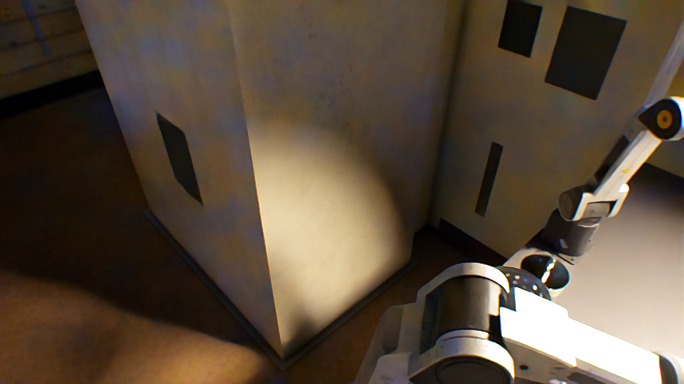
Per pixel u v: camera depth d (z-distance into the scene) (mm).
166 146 1546
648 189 1122
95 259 2032
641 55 1197
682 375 348
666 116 635
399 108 1374
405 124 1439
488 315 354
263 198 1152
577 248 933
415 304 414
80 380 1592
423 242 2095
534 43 1401
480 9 1485
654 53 1173
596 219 888
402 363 390
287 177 1176
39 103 3124
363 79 1195
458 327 349
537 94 1469
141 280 1938
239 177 1170
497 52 1509
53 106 3124
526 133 1563
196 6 929
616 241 987
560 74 1383
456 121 1771
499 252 1911
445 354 336
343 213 1441
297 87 1049
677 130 621
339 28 1050
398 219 1724
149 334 1735
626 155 752
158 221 2212
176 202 1789
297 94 1060
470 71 1621
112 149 2708
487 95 1613
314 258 1451
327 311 1689
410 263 1990
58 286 1916
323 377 1596
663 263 937
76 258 2038
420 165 1638
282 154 1122
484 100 1632
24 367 1631
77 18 3040
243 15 865
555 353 337
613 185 819
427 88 1426
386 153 1445
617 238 994
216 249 1653
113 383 1584
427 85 1418
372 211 1560
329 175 1295
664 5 1111
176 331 1744
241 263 1496
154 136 1603
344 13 1038
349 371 1612
